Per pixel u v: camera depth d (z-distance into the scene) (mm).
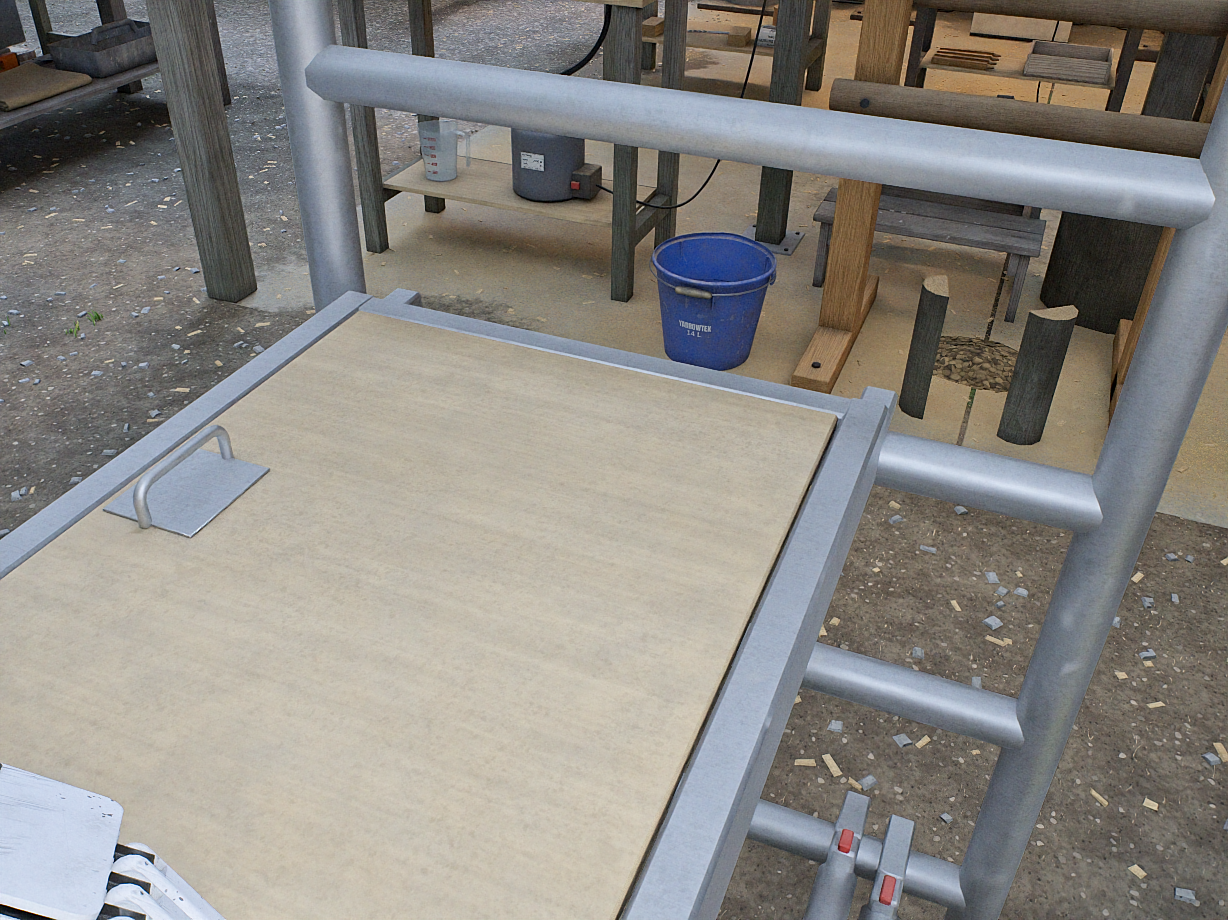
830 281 2708
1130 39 3910
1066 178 703
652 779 526
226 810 507
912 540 2181
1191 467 2407
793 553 670
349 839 496
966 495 855
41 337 2819
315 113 904
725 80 4868
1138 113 4555
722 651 598
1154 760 1730
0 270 3144
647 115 791
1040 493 833
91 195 3630
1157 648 1938
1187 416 762
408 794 517
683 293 2560
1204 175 678
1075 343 2875
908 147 734
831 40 5490
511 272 3183
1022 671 1887
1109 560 834
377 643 599
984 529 2214
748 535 683
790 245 3355
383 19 5717
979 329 2932
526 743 543
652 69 4999
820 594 654
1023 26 5481
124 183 3724
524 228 3453
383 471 734
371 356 863
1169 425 762
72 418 2504
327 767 529
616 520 693
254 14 5766
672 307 2649
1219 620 2001
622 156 2801
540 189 3058
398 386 825
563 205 3073
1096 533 829
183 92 2672
